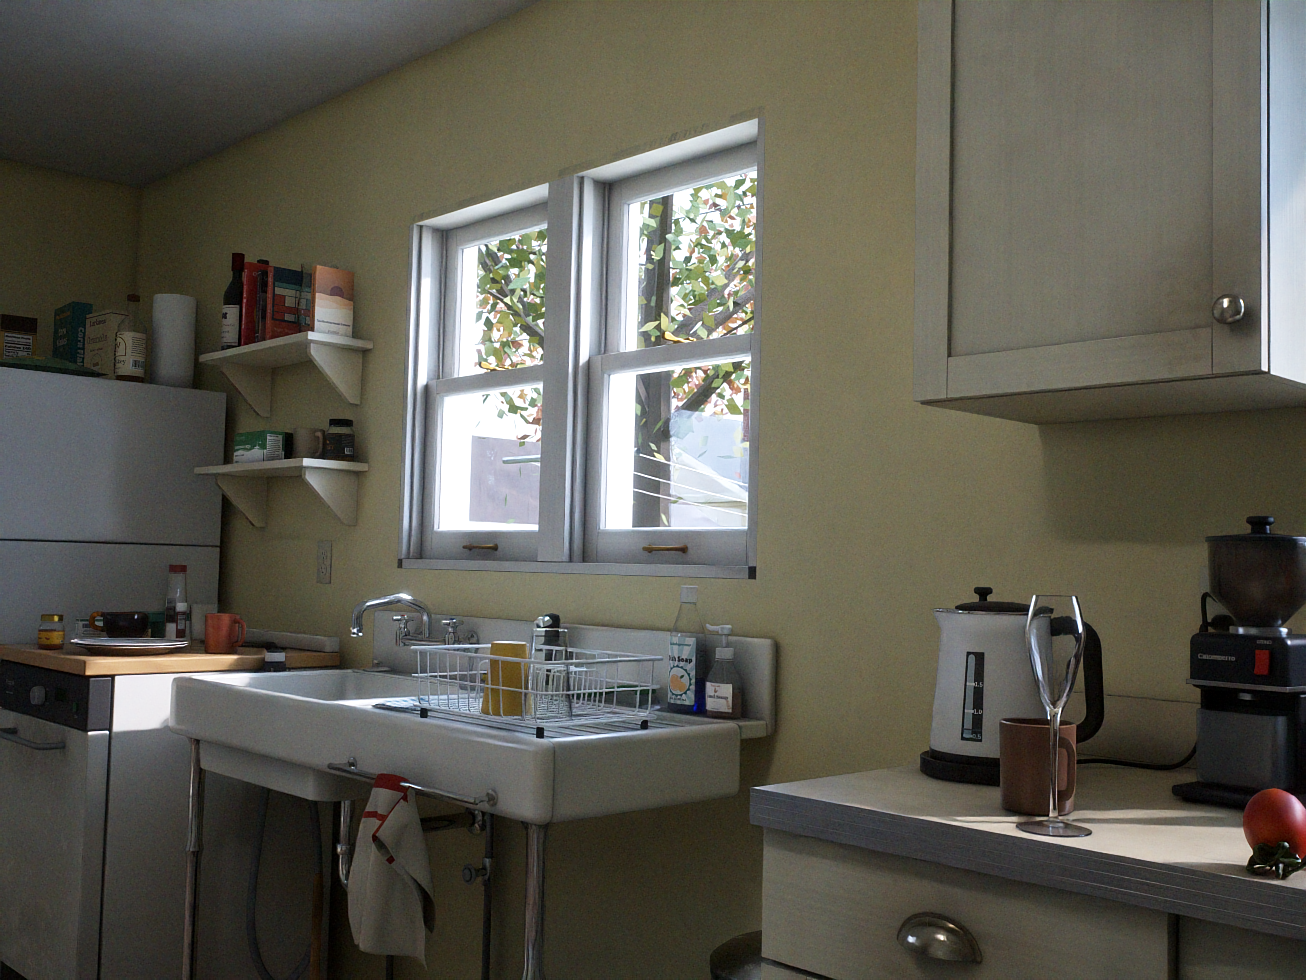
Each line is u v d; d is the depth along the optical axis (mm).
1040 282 1676
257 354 3587
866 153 2299
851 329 2301
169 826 3063
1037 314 1677
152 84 3598
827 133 2365
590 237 2894
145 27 3211
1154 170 1574
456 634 2959
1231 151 1500
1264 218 1478
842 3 2357
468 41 3204
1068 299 1647
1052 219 1669
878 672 2218
